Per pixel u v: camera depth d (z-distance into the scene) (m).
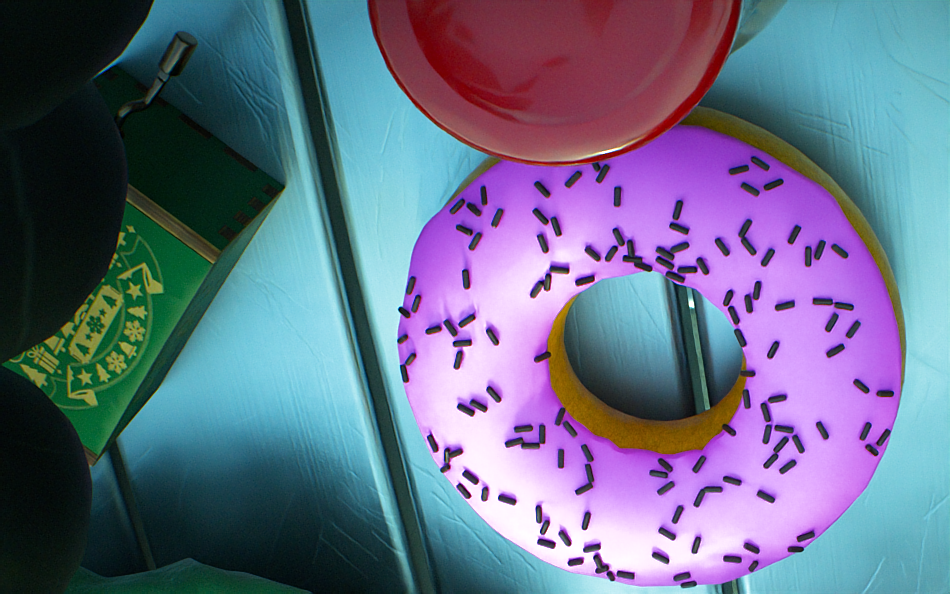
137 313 0.326
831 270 0.313
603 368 0.365
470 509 0.388
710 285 0.318
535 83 0.191
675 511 0.343
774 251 0.309
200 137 0.339
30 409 0.070
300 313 0.365
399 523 0.395
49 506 0.070
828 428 0.329
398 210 0.350
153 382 0.359
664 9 0.185
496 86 0.192
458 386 0.332
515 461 0.340
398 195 0.348
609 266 0.319
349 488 0.389
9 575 0.068
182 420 0.384
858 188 0.336
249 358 0.373
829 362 0.321
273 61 0.333
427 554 0.397
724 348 0.359
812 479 0.335
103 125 0.057
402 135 0.340
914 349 0.354
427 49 0.190
